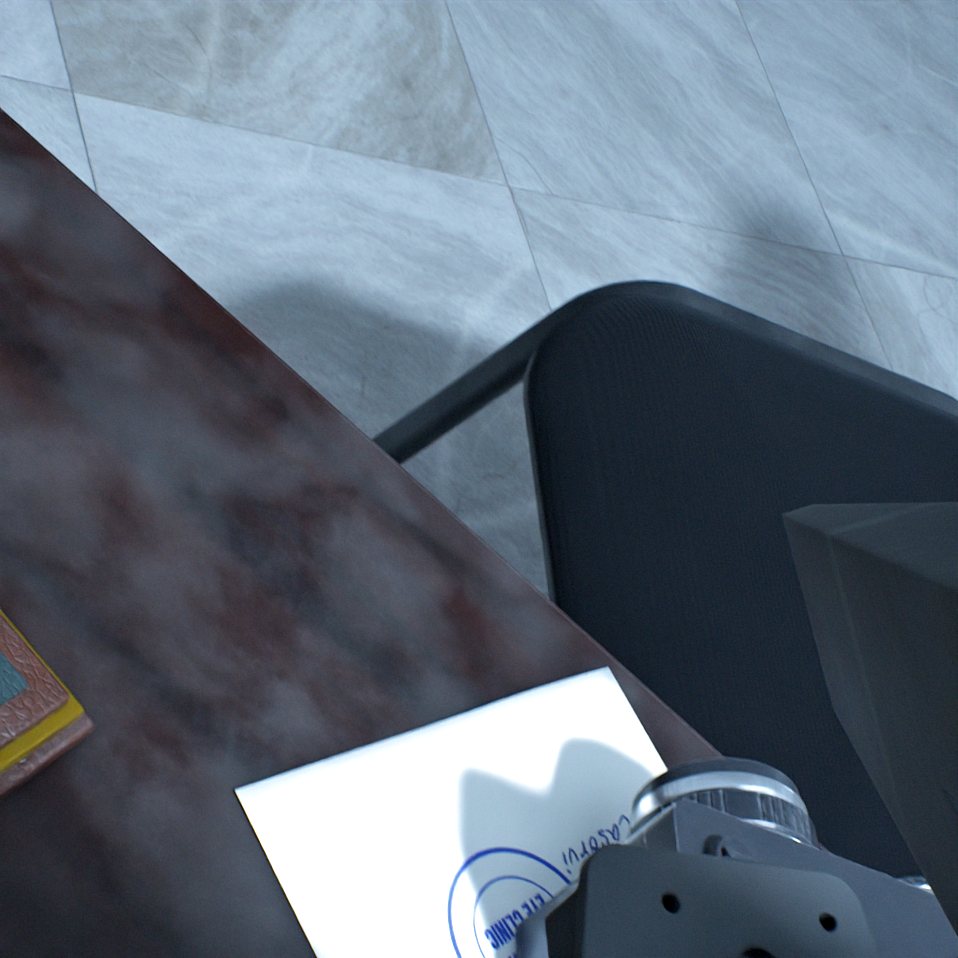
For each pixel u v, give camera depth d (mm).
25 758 528
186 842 550
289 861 564
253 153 1911
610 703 662
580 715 650
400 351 1877
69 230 644
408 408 1843
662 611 1158
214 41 1965
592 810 631
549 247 2079
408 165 2026
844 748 1147
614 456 1216
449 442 1848
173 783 558
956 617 75
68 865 528
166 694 572
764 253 2284
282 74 1994
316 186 1934
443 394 1436
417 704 619
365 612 627
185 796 557
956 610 74
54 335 618
